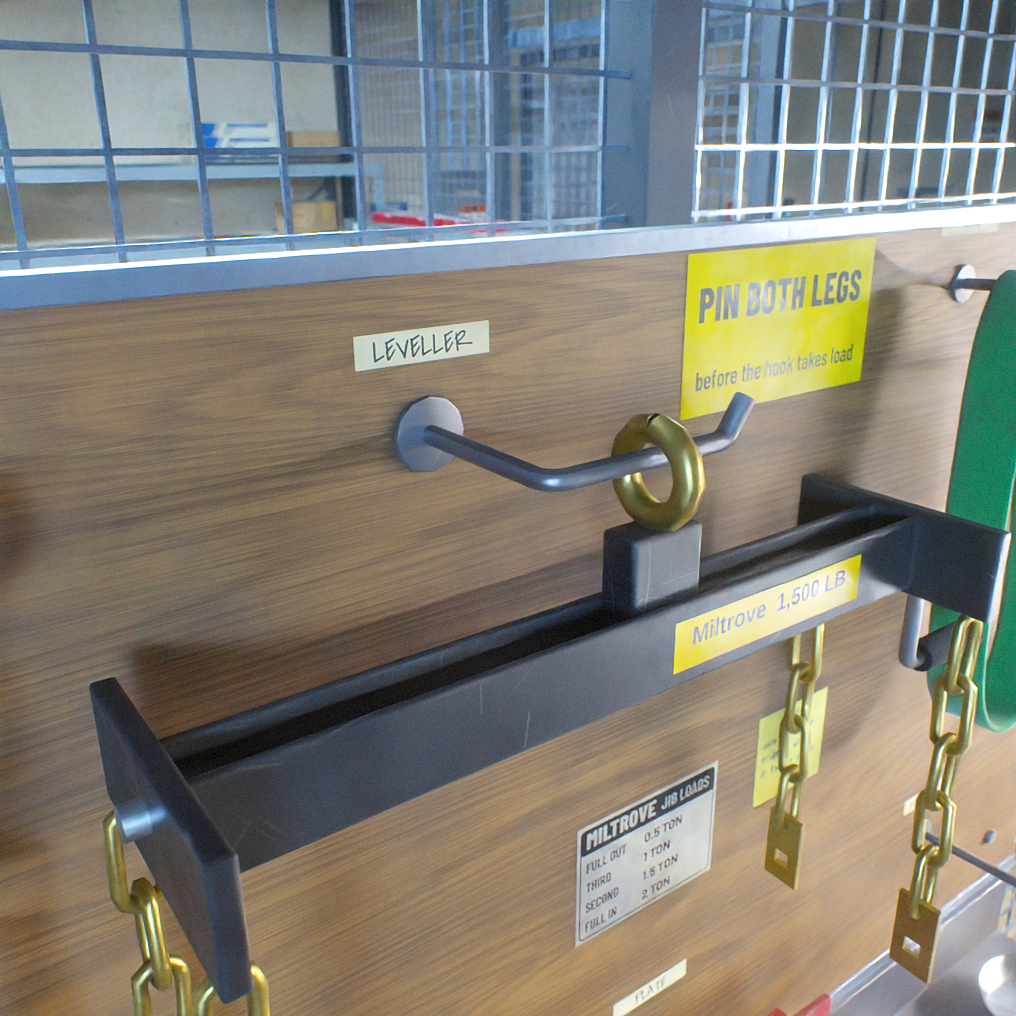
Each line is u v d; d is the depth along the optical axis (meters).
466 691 0.442
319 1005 0.619
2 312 0.407
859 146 0.875
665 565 0.509
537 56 3.061
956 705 0.856
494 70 0.639
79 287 0.420
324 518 0.524
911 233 0.764
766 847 0.819
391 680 0.458
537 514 0.614
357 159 0.605
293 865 0.576
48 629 0.454
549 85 0.672
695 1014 0.896
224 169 3.481
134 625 0.478
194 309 0.453
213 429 0.474
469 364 0.552
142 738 0.392
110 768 0.432
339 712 0.445
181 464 0.470
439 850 0.644
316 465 0.513
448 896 0.661
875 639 0.902
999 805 1.185
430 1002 0.679
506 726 0.463
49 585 0.449
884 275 0.758
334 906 0.603
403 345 0.523
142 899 0.456
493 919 0.694
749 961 0.928
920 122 0.926
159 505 0.469
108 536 0.459
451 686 0.438
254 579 0.510
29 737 0.463
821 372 0.744
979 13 6.549
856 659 0.892
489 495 0.587
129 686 0.485
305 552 0.523
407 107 4.327
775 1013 0.944
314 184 4.173
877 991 1.123
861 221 0.721
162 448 0.462
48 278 0.412
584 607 0.521
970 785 1.118
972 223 0.807
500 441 0.580
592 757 0.710
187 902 0.354
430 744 0.438
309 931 0.597
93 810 0.492
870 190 6.382
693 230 0.624
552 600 0.642
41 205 3.588
